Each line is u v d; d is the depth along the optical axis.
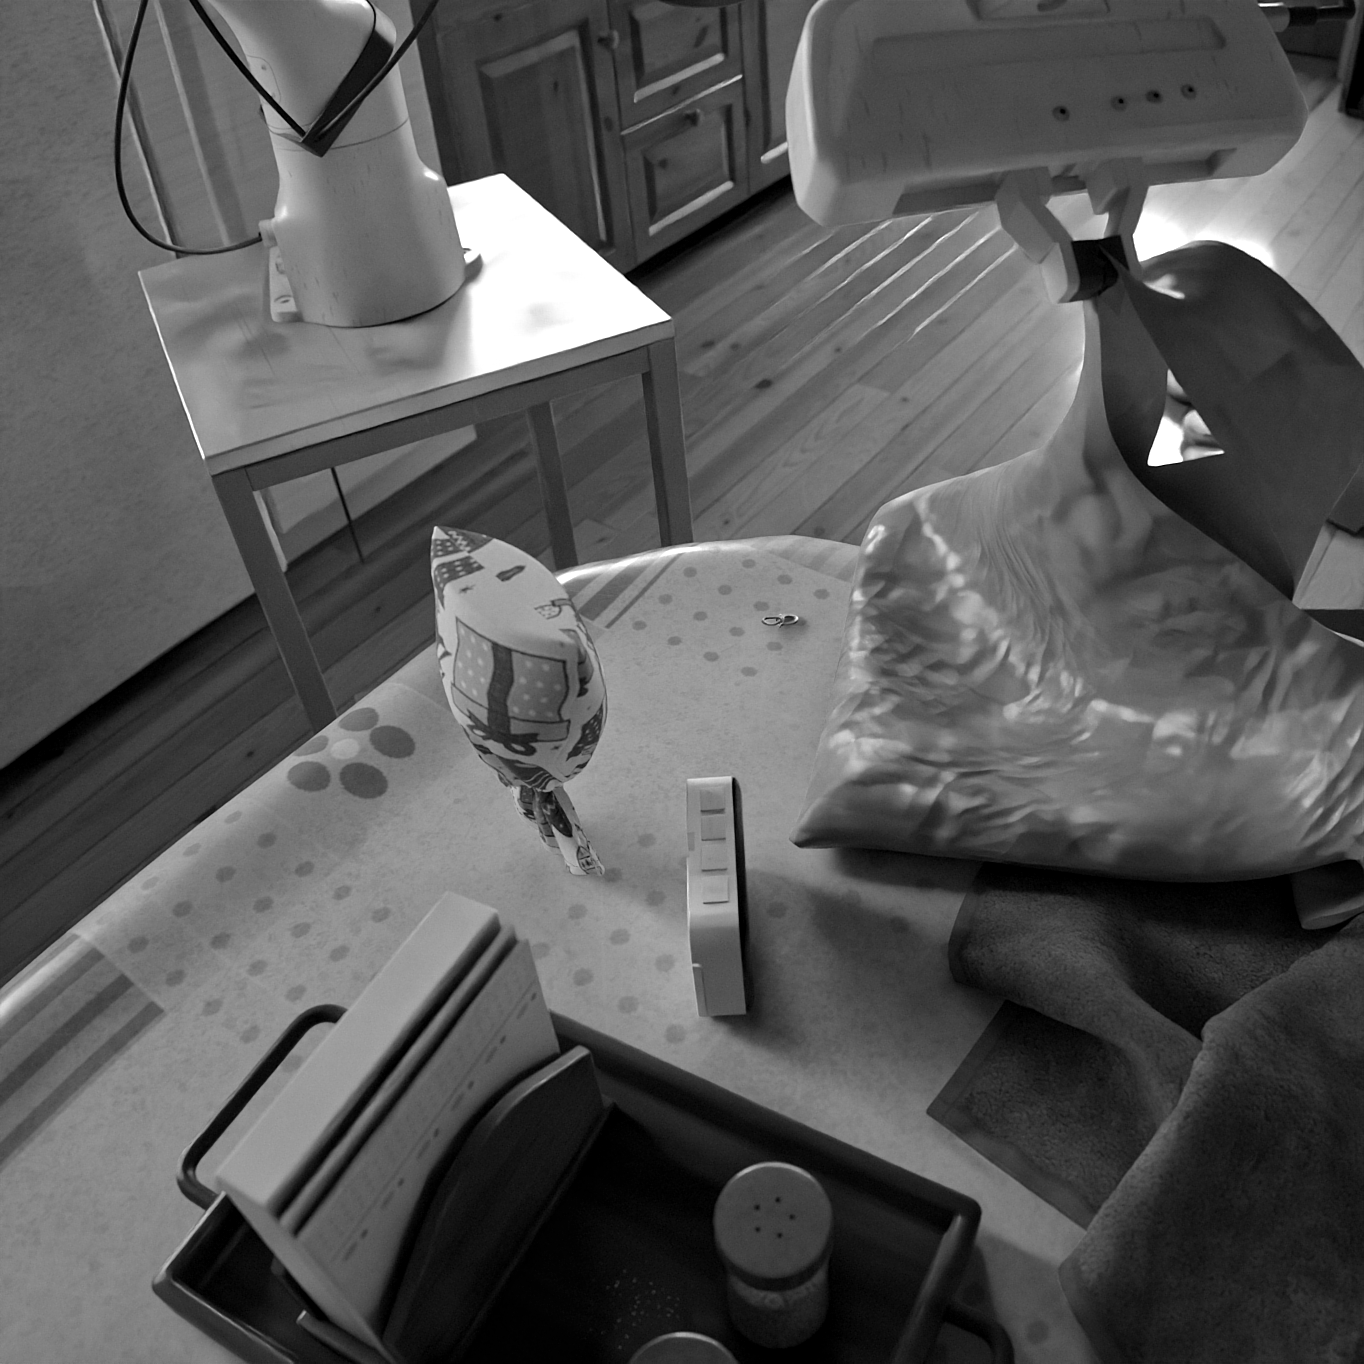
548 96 2.305
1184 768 0.552
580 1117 0.459
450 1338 0.409
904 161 0.426
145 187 1.542
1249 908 0.540
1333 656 0.498
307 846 0.604
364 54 0.881
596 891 0.577
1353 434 0.438
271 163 1.710
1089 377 0.465
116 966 0.552
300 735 1.764
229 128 1.634
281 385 0.929
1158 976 0.514
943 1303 0.407
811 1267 0.368
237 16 0.841
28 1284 0.447
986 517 0.622
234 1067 0.518
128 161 1.508
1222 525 0.519
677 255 2.929
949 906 0.557
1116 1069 0.483
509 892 0.580
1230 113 0.441
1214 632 0.526
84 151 1.454
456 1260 0.397
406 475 2.236
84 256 1.509
